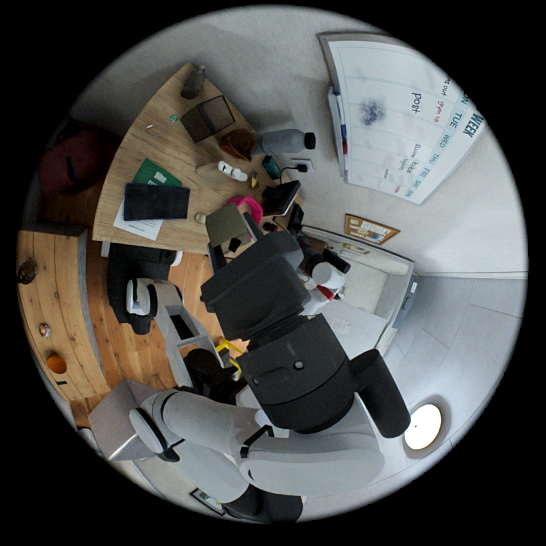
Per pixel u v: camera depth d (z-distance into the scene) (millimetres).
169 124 170
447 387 288
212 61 106
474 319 321
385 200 511
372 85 101
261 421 99
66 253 183
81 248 310
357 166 390
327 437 50
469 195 146
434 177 213
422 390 511
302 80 157
